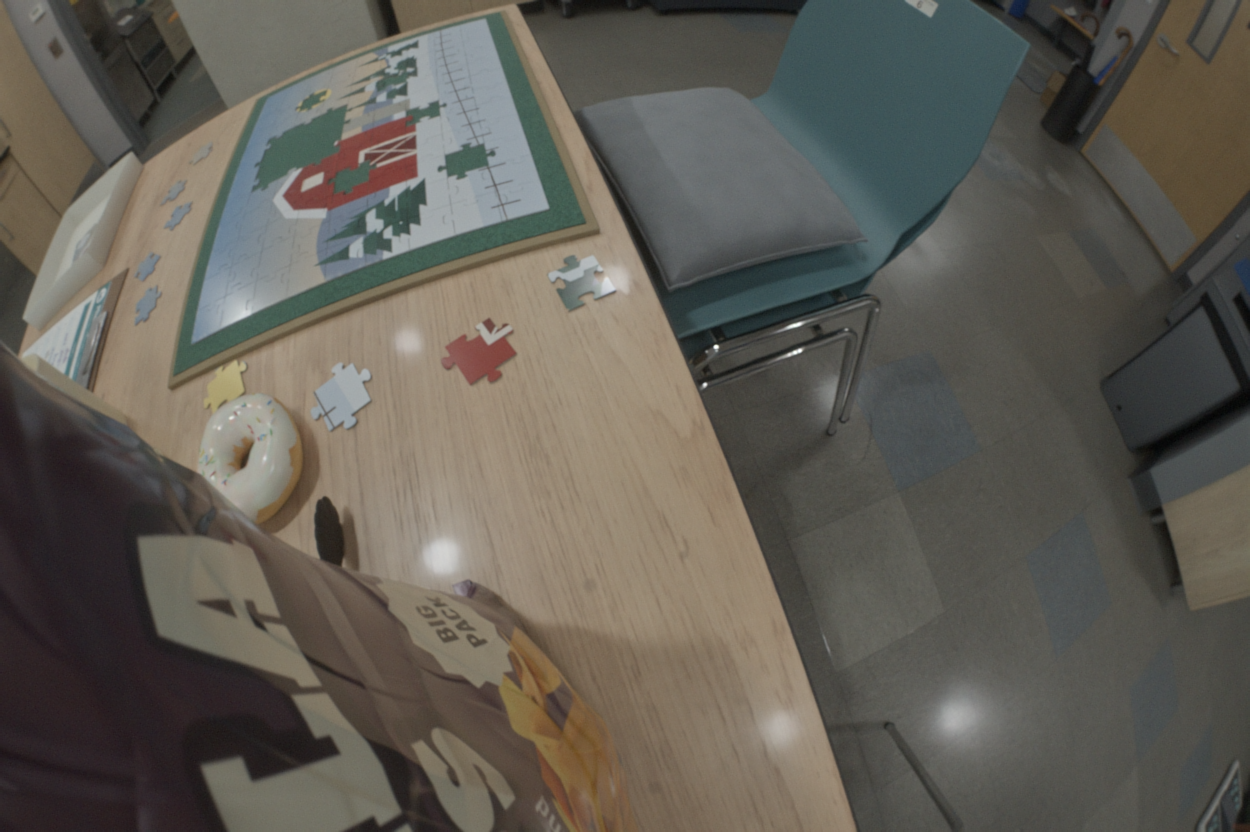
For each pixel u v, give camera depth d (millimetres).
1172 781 570
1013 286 1281
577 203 343
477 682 109
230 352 297
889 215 578
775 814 197
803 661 231
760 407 1099
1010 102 1872
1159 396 889
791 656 232
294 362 299
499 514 262
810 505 1011
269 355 302
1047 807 669
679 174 510
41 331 331
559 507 264
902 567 953
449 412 285
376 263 323
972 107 409
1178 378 803
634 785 206
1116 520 967
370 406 286
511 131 379
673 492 267
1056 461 1044
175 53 2208
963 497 1012
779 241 521
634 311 313
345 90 435
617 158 555
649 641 237
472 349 299
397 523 258
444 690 92
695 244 494
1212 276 956
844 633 903
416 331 308
